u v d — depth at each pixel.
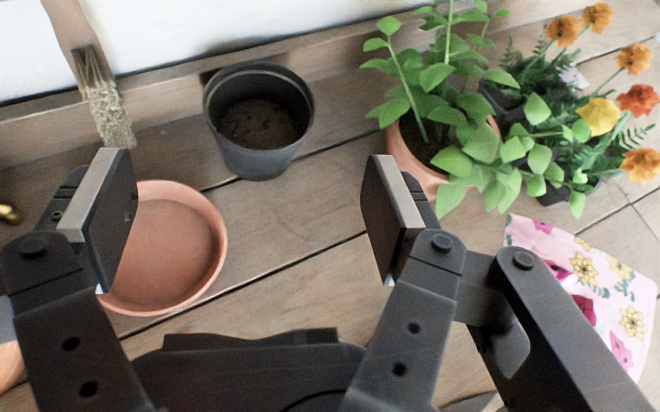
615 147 0.522
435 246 0.097
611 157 0.539
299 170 0.497
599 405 0.072
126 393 0.059
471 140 0.366
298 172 0.496
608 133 0.503
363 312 0.443
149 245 0.422
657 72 0.714
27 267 0.080
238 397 0.066
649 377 0.477
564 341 0.081
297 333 0.078
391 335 0.072
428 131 0.453
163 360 0.070
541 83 0.565
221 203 0.462
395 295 0.079
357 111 0.550
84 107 0.407
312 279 0.447
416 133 0.448
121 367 0.062
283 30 0.482
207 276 0.410
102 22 0.366
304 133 0.445
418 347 0.071
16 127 0.389
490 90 0.542
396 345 0.071
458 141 0.434
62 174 0.440
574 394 0.074
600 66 0.690
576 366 0.077
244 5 0.424
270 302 0.429
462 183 0.400
